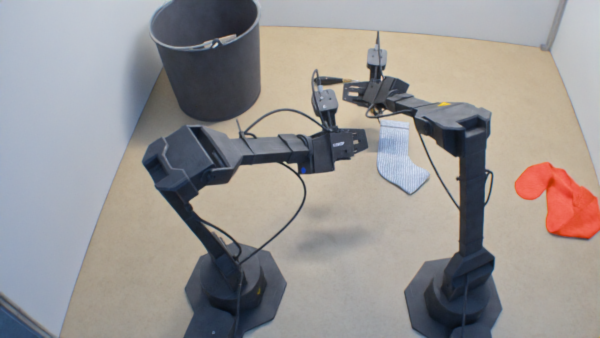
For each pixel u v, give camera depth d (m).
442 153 1.211
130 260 1.032
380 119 1.291
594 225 1.045
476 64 1.441
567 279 0.966
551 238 1.037
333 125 0.940
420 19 1.498
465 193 0.749
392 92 0.935
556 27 1.415
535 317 0.916
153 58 1.381
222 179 0.644
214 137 0.680
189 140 0.650
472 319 0.878
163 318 0.944
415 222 1.082
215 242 0.793
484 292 0.878
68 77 0.925
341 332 0.923
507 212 1.090
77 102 0.974
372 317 0.941
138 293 0.980
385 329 0.923
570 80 1.335
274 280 0.990
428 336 0.900
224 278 0.915
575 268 0.982
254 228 1.083
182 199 0.627
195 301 0.960
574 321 0.899
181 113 1.325
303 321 0.940
